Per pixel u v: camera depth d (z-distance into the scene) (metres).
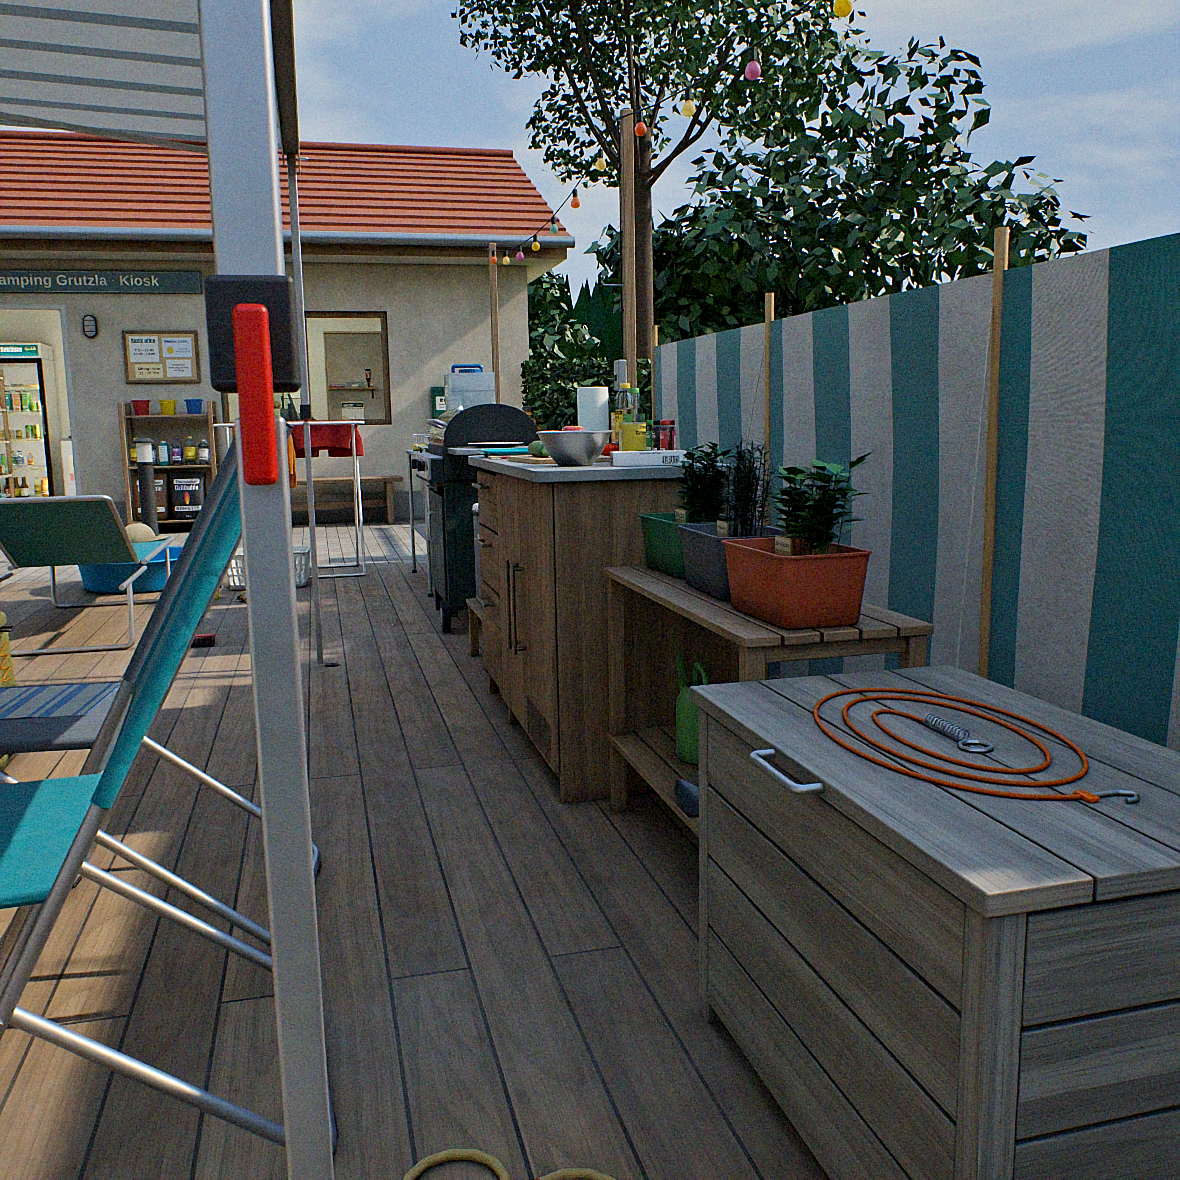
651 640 2.803
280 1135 1.409
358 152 12.501
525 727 3.164
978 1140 1.019
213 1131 1.523
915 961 1.117
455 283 10.694
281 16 2.732
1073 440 1.905
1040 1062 1.023
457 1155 1.451
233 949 1.846
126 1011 1.841
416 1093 1.604
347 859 2.471
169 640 1.254
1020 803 1.186
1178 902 1.036
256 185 0.514
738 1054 1.688
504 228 10.469
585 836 2.582
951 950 1.049
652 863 2.419
